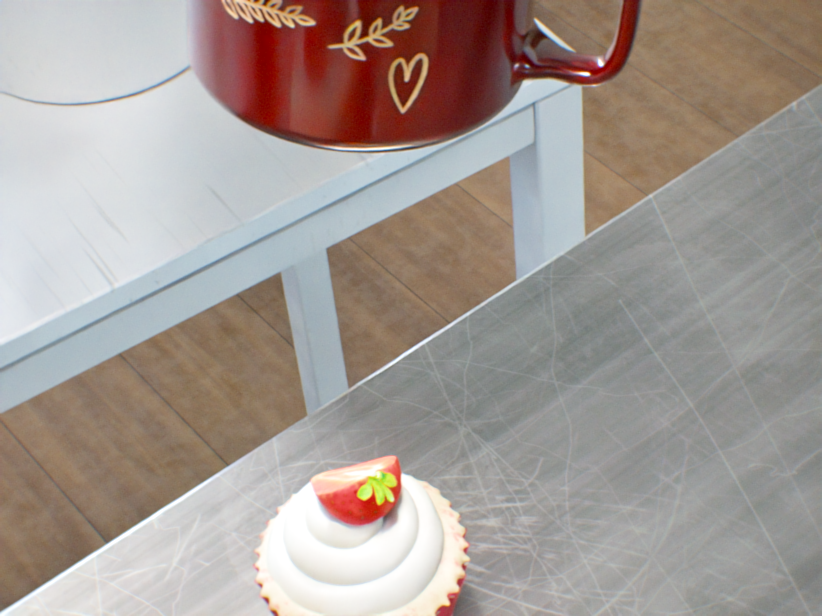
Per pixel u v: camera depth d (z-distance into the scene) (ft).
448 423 2.258
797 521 2.115
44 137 3.180
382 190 3.137
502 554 2.118
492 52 1.859
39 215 3.045
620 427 2.232
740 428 2.215
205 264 2.999
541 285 2.406
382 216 3.175
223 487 2.219
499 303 2.390
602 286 2.395
